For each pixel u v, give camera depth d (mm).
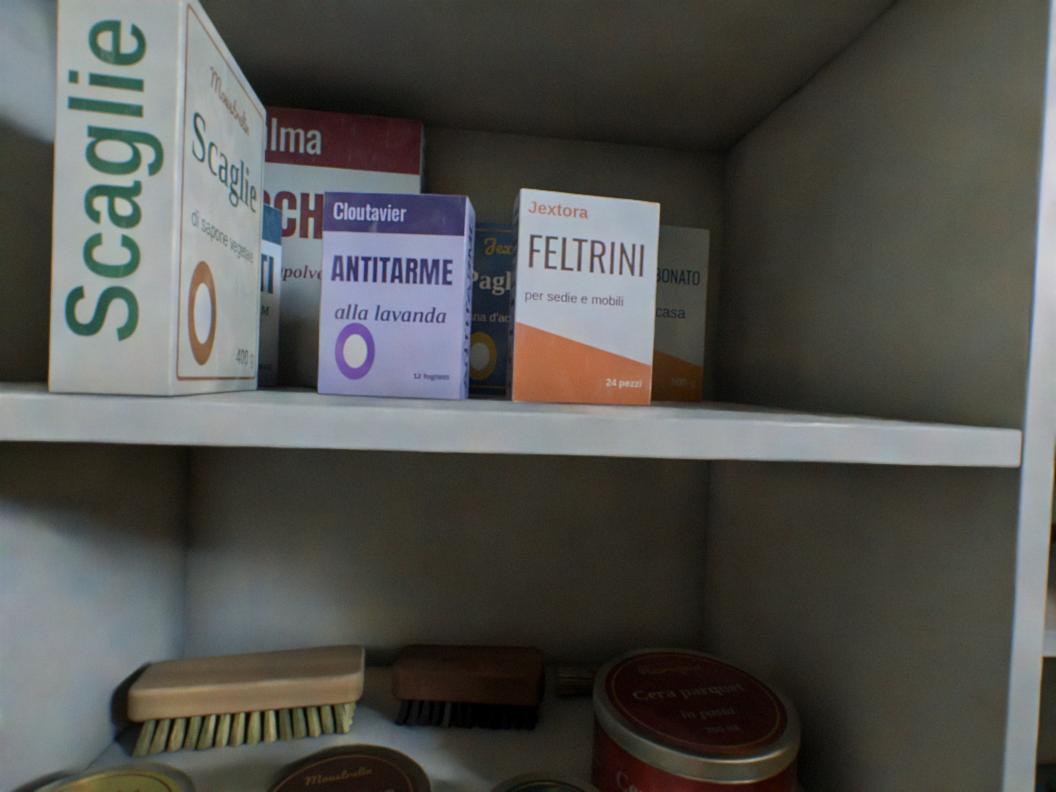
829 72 416
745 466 518
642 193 576
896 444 252
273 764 412
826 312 408
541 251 339
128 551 441
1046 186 257
